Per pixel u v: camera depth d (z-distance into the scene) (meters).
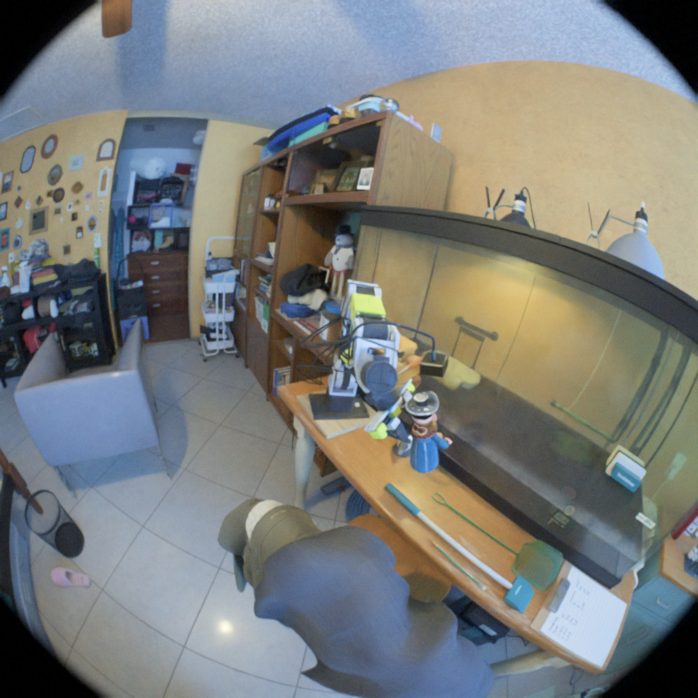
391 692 0.112
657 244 0.413
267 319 1.846
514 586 0.312
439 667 0.125
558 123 0.569
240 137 1.966
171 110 1.373
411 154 0.851
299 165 1.345
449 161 0.982
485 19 0.341
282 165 1.509
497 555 0.407
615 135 0.387
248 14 0.437
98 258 1.556
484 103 0.790
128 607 0.406
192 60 0.737
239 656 0.428
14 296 0.844
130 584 0.514
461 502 0.558
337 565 0.240
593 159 0.521
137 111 1.155
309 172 1.405
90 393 0.702
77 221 1.307
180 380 1.962
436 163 0.944
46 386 0.548
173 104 1.287
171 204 2.592
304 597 0.219
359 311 0.546
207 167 1.943
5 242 0.707
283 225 1.481
